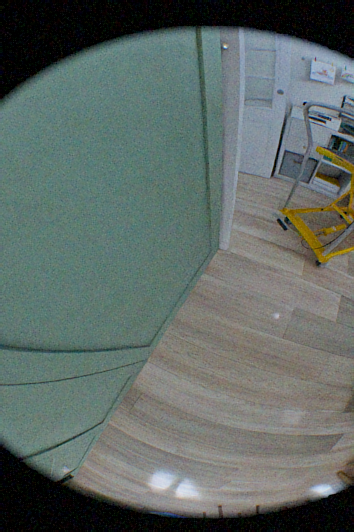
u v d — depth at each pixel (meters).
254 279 0.810
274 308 0.733
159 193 0.218
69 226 0.119
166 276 0.387
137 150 0.133
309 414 0.429
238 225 0.991
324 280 0.788
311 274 0.810
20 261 0.080
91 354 0.206
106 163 0.113
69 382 0.155
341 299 0.726
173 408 0.509
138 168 0.154
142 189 0.183
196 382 0.580
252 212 1.051
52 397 0.111
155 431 0.426
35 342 0.105
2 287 0.065
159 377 0.591
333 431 0.312
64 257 0.128
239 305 0.750
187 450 0.358
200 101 0.133
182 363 0.626
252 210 1.061
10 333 0.073
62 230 0.113
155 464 0.265
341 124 0.525
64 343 0.153
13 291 0.078
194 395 0.546
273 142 0.910
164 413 0.492
